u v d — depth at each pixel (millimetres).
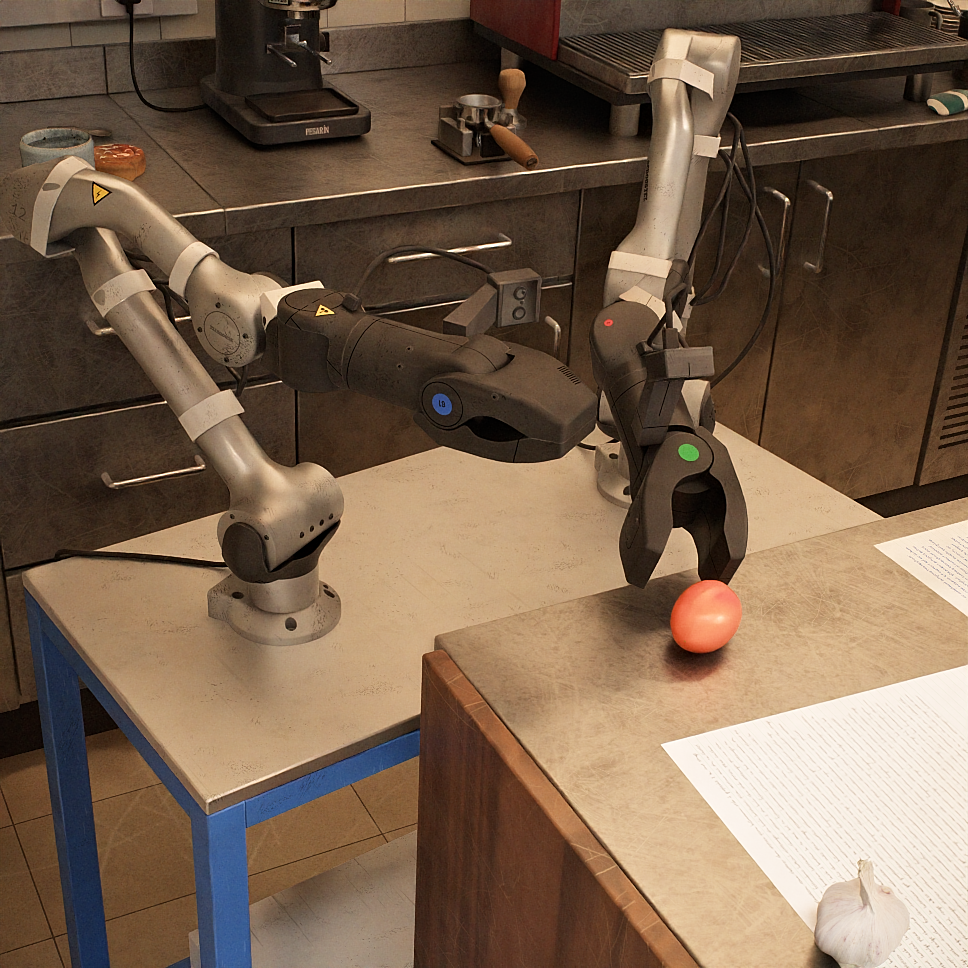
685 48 1436
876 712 1191
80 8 2438
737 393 2760
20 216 1337
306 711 1310
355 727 1295
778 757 1138
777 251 2602
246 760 1252
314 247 2230
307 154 2329
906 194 2725
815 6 2784
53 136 2084
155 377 1360
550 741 1144
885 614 1310
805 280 2709
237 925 1291
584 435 1187
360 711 1313
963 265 2886
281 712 1308
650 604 1308
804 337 2772
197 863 1267
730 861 1041
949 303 2908
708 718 1176
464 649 1240
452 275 2362
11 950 2110
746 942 978
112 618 1416
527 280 1292
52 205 1313
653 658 1240
